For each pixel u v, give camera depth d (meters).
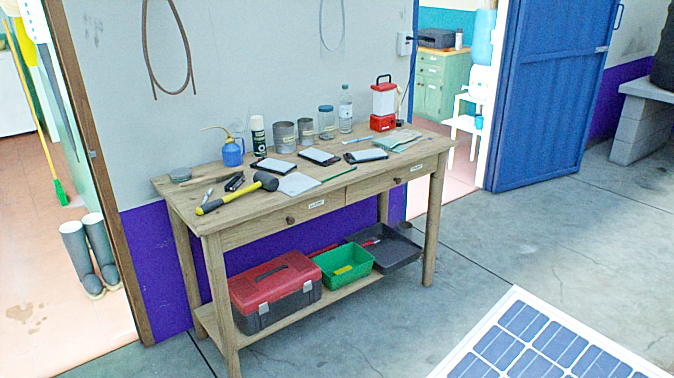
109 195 1.792
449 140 2.138
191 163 1.951
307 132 2.085
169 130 1.842
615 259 2.696
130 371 2.037
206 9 1.754
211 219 1.544
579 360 1.096
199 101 1.872
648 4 3.900
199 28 1.765
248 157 2.006
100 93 1.642
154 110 1.778
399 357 2.081
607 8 3.129
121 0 1.574
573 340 1.134
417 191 3.505
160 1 1.648
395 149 2.036
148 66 1.635
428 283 2.500
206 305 2.117
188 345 2.168
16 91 4.553
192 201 1.659
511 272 2.610
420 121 4.926
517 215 3.163
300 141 2.115
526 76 3.083
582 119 3.505
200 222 1.528
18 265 2.755
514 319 1.224
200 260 2.156
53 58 2.328
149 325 2.119
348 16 2.147
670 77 3.397
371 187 1.950
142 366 2.061
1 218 3.260
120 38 1.615
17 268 2.729
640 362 1.047
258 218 1.656
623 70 4.068
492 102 3.237
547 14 2.935
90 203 3.017
